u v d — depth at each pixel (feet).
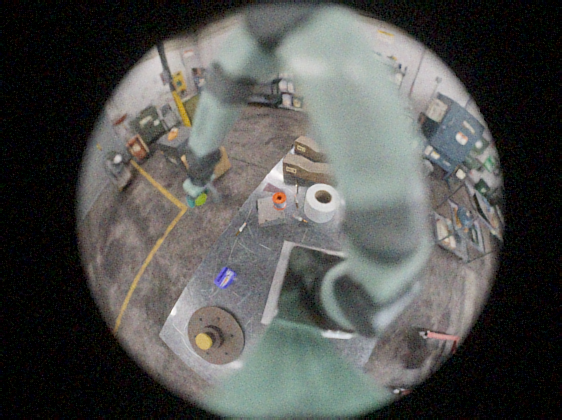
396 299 0.409
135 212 5.459
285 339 0.523
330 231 2.143
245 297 1.639
